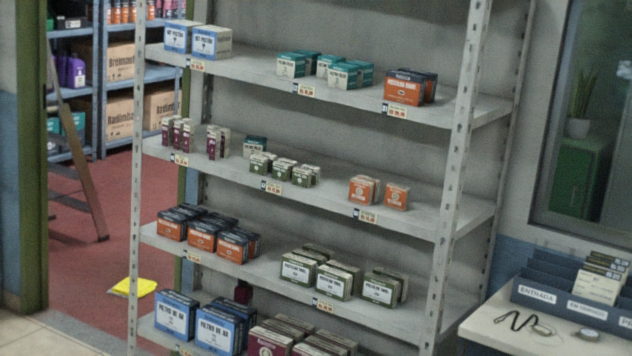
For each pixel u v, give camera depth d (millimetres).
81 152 4374
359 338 2827
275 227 2909
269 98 2804
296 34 2694
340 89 2273
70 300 3961
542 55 2306
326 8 2615
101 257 4435
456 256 2567
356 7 2559
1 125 3589
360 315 2365
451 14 2404
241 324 2710
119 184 5505
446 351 2659
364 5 2543
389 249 2687
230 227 2727
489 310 2231
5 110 3553
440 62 2454
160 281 4235
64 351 3538
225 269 2595
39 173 3646
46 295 3860
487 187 2463
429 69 2478
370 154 2647
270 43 2754
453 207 2135
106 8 5622
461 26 2397
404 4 2474
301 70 2368
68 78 5613
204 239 2658
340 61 2370
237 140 2795
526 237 2447
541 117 2346
